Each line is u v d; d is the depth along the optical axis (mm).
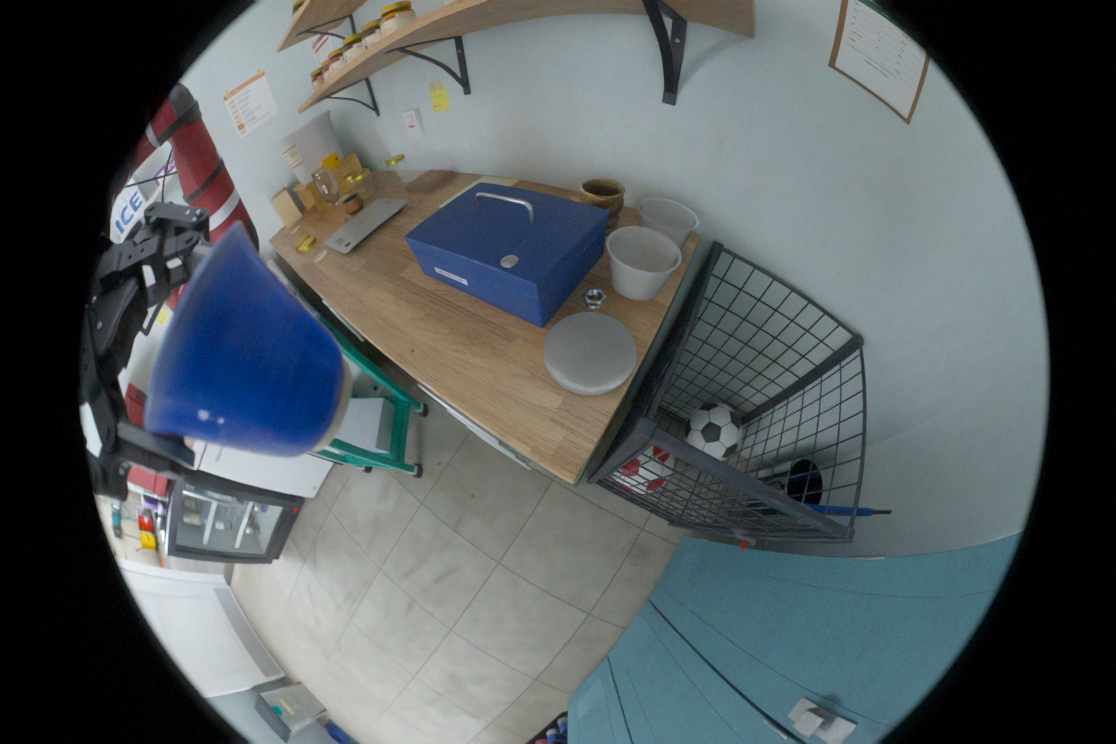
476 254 344
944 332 192
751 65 168
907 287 238
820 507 513
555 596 925
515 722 569
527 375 368
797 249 392
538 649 801
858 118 116
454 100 454
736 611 394
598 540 1035
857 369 461
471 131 537
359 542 982
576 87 350
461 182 646
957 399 198
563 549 1021
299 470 902
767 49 125
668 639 522
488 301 417
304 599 755
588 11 175
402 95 458
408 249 508
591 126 421
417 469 1117
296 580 802
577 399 352
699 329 750
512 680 711
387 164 613
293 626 629
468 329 404
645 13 153
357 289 464
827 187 256
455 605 887
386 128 599
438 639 793
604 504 1105
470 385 363
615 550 1013
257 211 578
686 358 889
